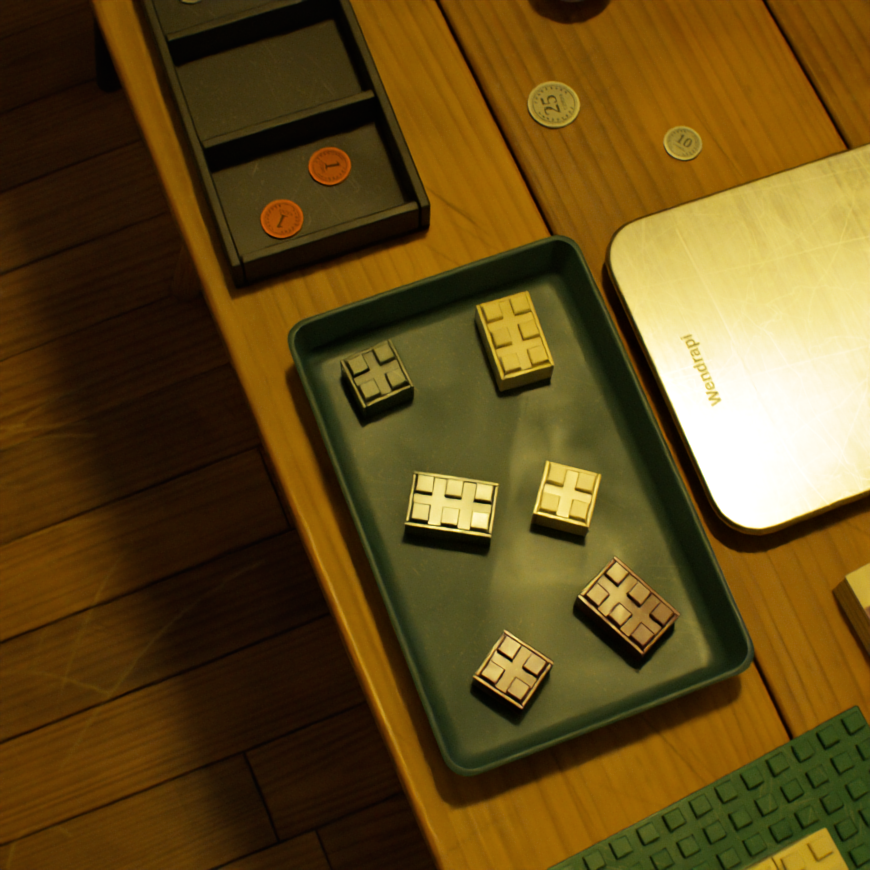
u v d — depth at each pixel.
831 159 0.736
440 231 0.739
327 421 0.701
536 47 0.772
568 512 0.678
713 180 0.751
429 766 0.661
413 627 0.676
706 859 0.647
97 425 1.485
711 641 0.677
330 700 1.409
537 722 0.665
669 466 0.674
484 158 0.751
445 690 0.669
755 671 0.677
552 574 0.685
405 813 1.378
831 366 0.703
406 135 0.754
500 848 0.651
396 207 0.716
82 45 1.615
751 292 0.713
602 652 0.675
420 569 0.685
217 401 1.495
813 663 0.679
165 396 1.495
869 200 0.729
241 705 1.405
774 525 0.679
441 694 0.668
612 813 0.656
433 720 0.637
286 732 1.399
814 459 0.689
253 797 1.380
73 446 1.478
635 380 0.686
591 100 0.763
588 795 0.659
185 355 1.509
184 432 1.485
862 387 0.700
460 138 0.755
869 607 0.663
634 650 0.663
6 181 1.564
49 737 1.391
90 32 1.620
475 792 0.658
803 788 0.657
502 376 0.697
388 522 0.691
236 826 1.371
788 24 0.780
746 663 0.647
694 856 0.647
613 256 0.717
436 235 0.738
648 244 0.719
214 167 0.743
